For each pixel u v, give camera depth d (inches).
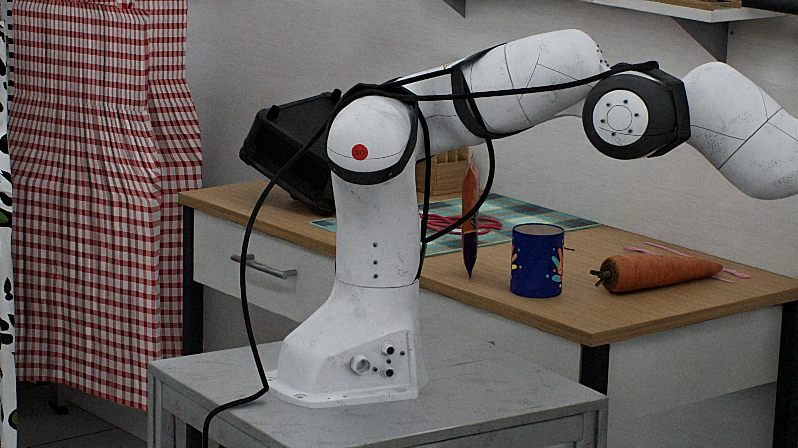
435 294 129.86
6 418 155.33
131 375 164.26
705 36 132.26
